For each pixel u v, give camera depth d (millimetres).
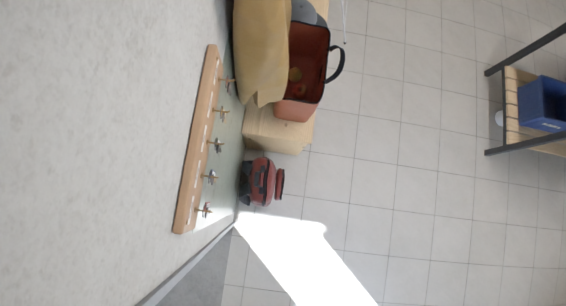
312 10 1406
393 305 1783
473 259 1855
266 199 1414
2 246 136
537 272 1873
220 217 1084
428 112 1969
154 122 335
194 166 484
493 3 2145
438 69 2019
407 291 1800
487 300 1824
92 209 228
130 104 270
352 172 1878
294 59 1447
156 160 360
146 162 330
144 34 272
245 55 680
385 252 1824
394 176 1893
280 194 1575
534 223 1919
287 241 1794
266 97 954
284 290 1754
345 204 1848
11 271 143
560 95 1755
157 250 411
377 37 2018
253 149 1856
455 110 1986
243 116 1386
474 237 1875
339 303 1764
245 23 575
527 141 1581
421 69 2009
